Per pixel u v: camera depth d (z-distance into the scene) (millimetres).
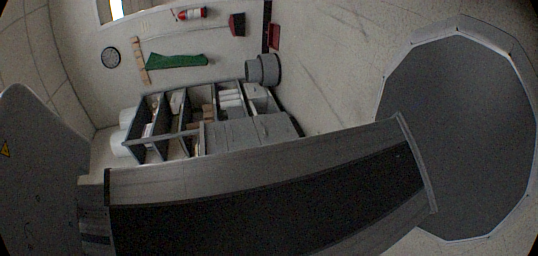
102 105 1831
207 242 205
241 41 1985
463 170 200
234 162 269
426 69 272
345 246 224
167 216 212
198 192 238
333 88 1043
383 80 410
